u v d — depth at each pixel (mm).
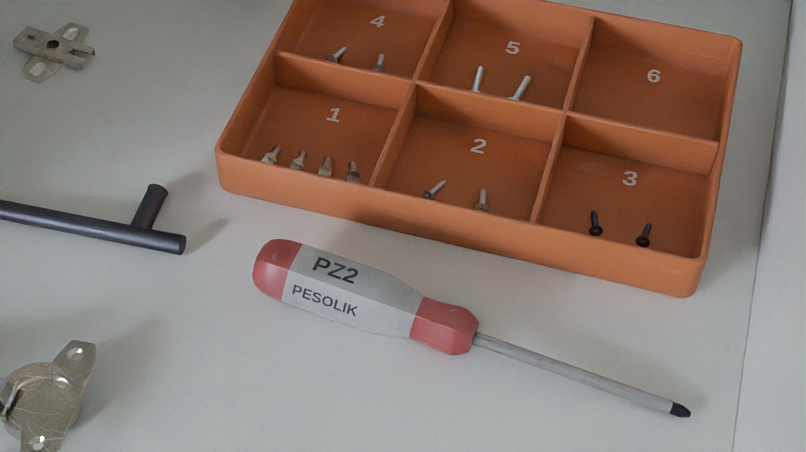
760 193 590
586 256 544
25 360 527
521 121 600
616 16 631
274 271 523
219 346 532
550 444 501
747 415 482
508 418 509
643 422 507
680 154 585
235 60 652
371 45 654
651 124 615
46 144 611
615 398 515
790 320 435
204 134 616
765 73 645
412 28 663
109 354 529
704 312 544
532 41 656
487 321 541
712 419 508
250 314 543
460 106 605
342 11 672
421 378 521
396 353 530
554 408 512
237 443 501
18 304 547
